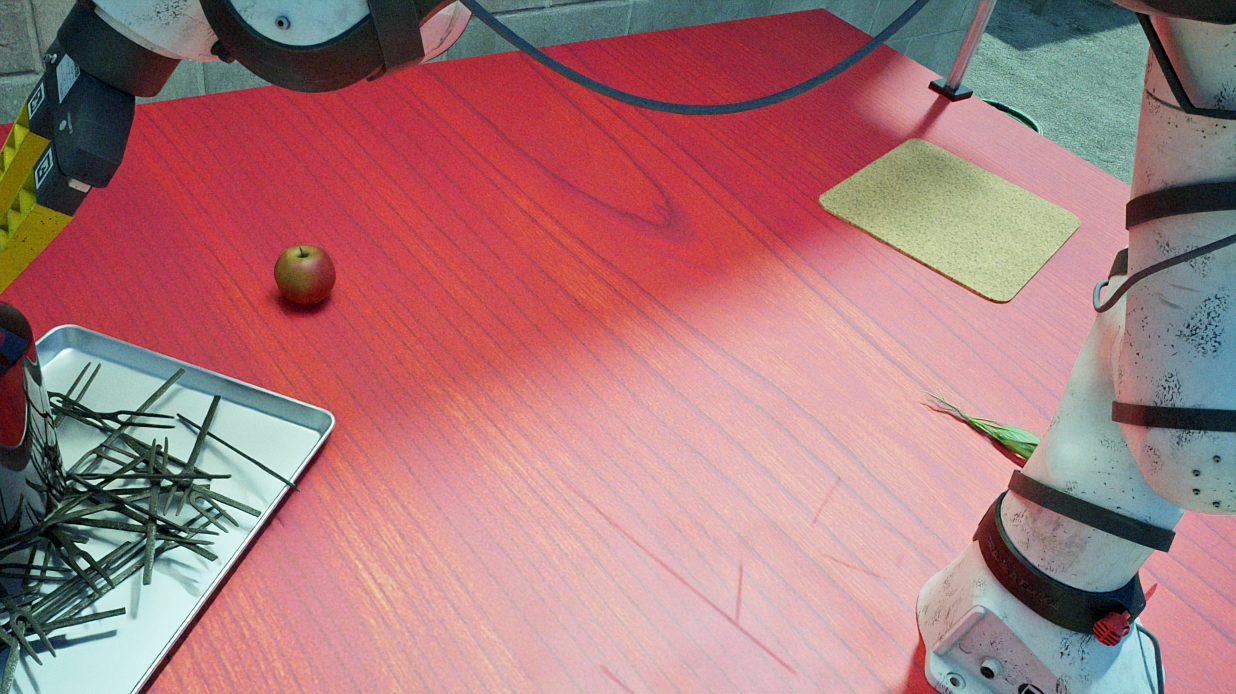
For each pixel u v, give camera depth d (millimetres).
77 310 972
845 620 862
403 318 1056
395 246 1150
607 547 874
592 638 801
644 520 906
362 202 1204
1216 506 584
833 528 942
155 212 1113
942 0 2517
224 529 776
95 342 925
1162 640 913
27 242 546
